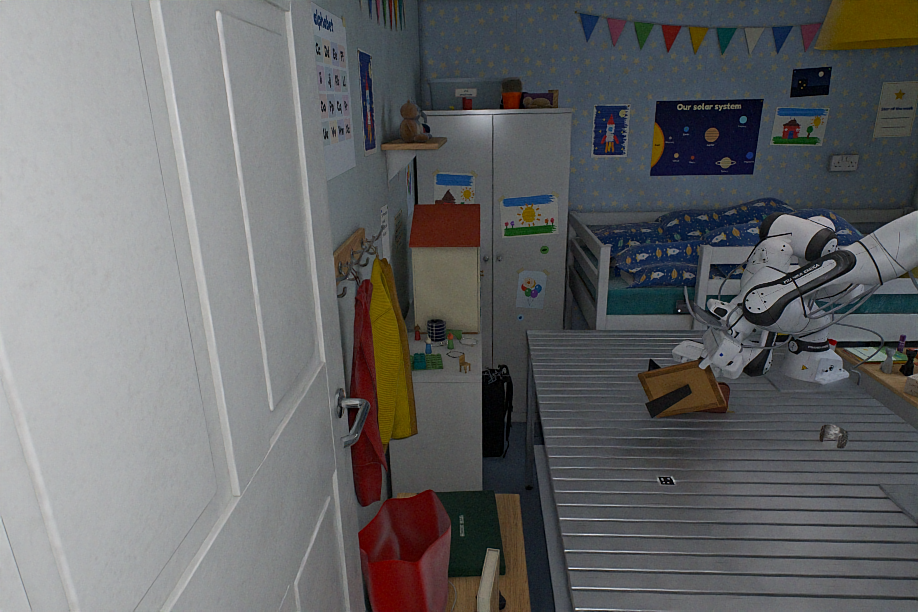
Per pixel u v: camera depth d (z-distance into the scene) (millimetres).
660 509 1395
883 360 2505
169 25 457
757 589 1159
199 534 518
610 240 3143
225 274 555
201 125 509
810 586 1163
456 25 3200
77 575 356
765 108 3272
